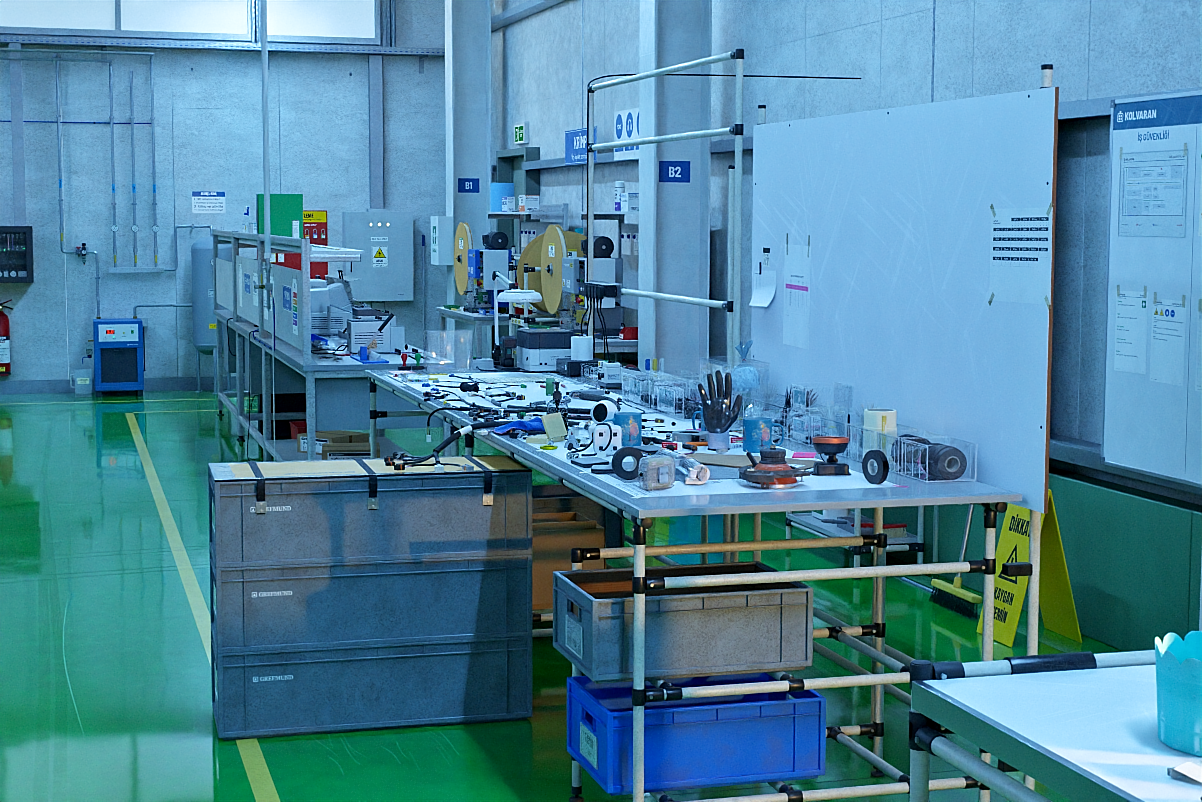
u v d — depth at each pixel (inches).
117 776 216.96
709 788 212.72
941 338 210.70
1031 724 99.48
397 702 236.53
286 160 692.52
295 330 399.76
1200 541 260.53
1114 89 287.56
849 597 319.05
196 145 683.12
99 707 247.14
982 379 201.57
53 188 670.86
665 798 189.31
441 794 210.28
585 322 478.45
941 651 279.85
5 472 470.23
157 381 686.96
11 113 655.69
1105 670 111.36
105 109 673.24
